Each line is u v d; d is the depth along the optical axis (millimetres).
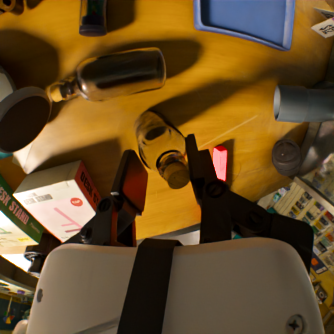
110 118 142
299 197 1788
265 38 127
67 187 127
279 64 156
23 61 79
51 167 147
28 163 133
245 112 189
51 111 115
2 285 407
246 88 167
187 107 162
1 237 131
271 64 154
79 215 153
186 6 95
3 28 55
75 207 145
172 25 105
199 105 164
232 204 58
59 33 79
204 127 184
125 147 167
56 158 144
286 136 257
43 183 121
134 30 100
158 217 266
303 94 131
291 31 116
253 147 238
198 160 72
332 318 863
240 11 103
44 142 129
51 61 90
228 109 179
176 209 268
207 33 116
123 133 157
